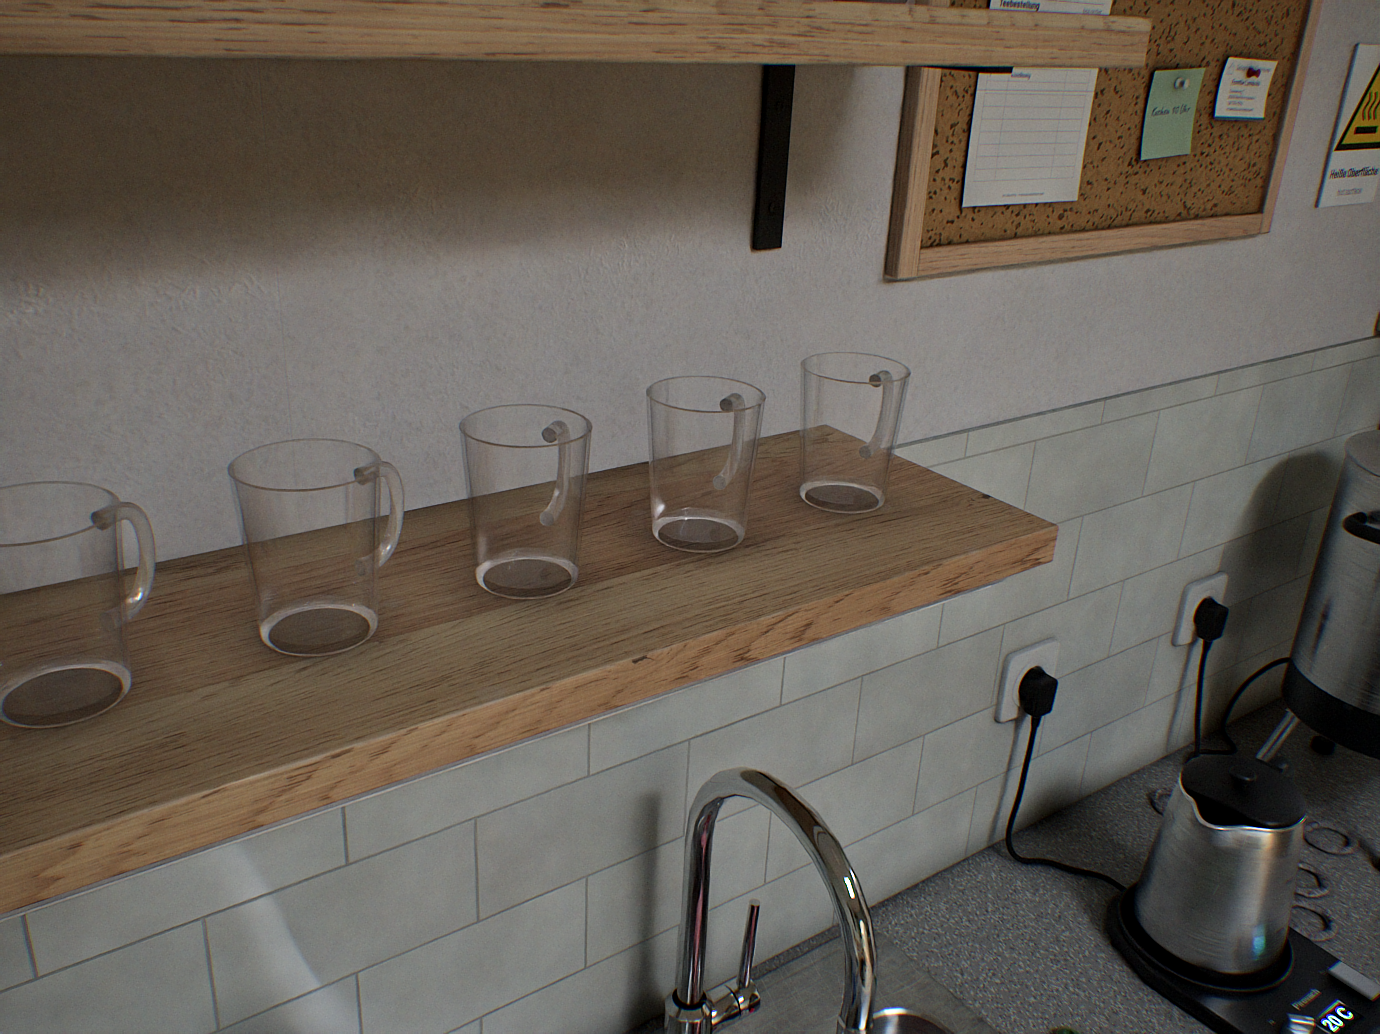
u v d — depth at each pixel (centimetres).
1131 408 124.8
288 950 86.0
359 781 56.1
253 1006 85.9
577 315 82.7
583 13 49.3
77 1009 77.8
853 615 73.0
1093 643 136.9
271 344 71.0
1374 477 129.7
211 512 72.5
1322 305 142.4
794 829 85.2
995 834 139.1
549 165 77.5
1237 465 142.0
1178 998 117.6
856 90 90.1
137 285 65.6
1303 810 114.4
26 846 48.0
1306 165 129.8
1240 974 117.5
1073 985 120.0
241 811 53.0
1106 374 121.6
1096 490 126.3
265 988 86.0
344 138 69.3
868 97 91.0
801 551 76.9
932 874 134.0
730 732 105.7
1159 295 122.2
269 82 65.9
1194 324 127.8
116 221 63.9
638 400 88.3
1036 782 140.4
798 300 94.0
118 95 61.9
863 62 58.7
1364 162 135.6
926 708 122.0
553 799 96.1
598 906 103.6
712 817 95.7
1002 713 129.2
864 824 122.8
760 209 87.7
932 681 121.0
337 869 86.0
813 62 57.0
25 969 74.8
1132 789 150.8
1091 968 122.3
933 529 81.1
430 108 71.7
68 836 48.8
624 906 105.6
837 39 57.3
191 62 63.4
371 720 57.2
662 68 79.8
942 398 108.1
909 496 86.3
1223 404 135.3
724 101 83.6
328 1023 90.5
